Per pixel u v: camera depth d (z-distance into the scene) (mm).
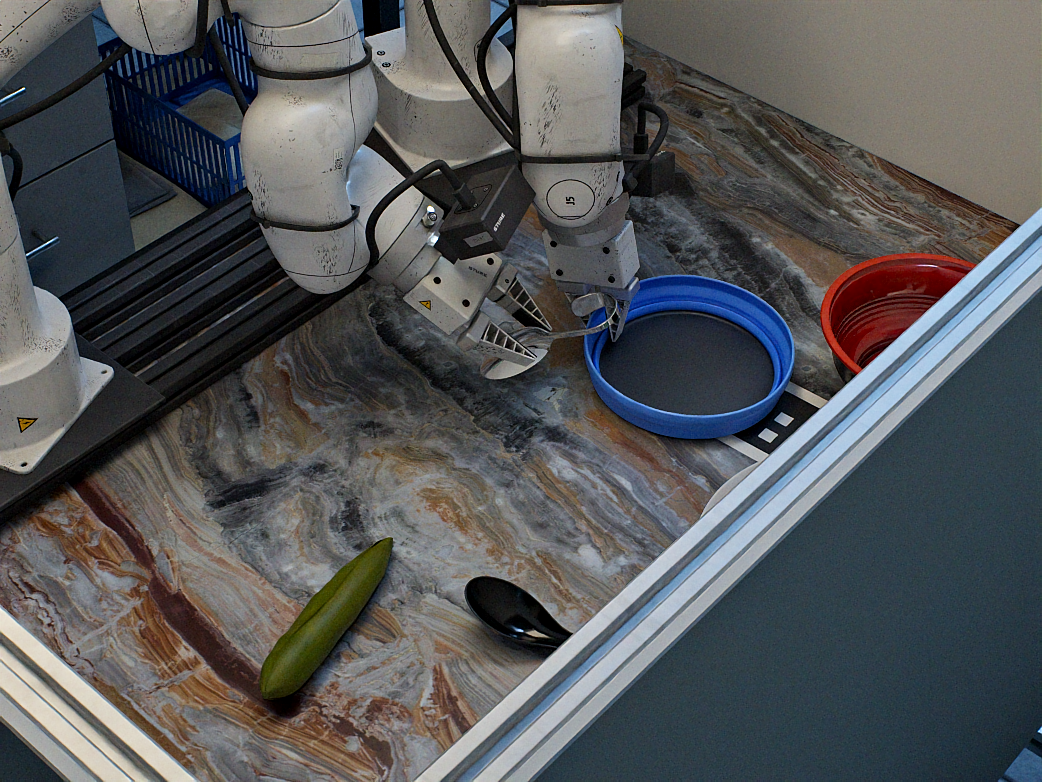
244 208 1567
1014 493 775
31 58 1274
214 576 1282
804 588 595
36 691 503
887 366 610
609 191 1301
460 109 1558
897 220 1611
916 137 1638
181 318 1452
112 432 1340
